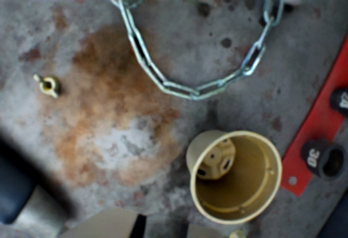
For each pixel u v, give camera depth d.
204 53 0.348
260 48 0.349
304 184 0.403
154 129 0.353
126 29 0.326
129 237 0.060
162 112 0.351
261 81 0.369
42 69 0.315
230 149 0.373
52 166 0.337
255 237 0.412
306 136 0.389
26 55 0.308
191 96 0.345
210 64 0.352
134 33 0.315
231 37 0.351
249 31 0.354
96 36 0.321
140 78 0.339
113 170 0.352
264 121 0.380
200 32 0.342
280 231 0.420
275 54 0.366
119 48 0.328
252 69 0.348
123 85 0.337
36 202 0.291
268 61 0.366
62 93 0.325
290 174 0.395
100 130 0.341
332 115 0.392
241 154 0.362
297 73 0.377
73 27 0.314
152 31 0.332
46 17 0.305
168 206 0.375
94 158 0.345
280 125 0.386
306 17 0.366
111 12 0.319
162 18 0.331
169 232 0.382
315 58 0.379
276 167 0.302
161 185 0.368
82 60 0.323
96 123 0.338
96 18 0.317
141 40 0.316
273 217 0.412
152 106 0.348
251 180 0.336
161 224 0.378
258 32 0.356
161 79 0.344
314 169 0.350
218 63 0.354
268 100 0.375
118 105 0.340
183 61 0.345
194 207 0.383
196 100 0.344
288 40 0.366
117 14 0.321
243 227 0.404
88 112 0.334
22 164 0.329
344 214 0.413
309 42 0.373
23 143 0.325
